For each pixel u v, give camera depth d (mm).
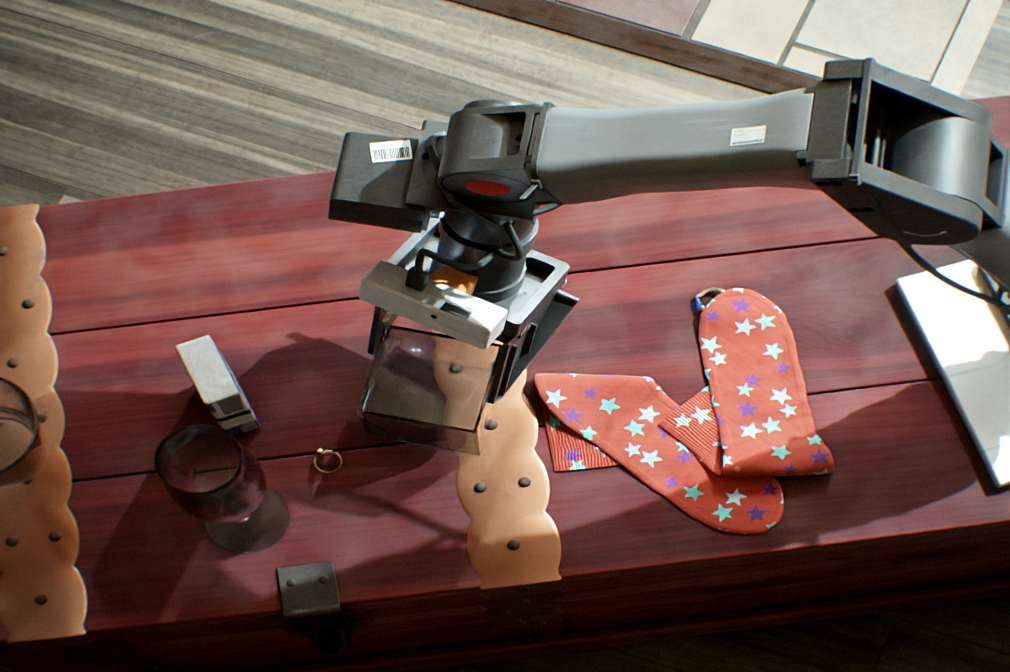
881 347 1599
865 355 1597
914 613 2049
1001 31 2260
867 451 1572
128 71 2257
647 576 1685
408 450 1578
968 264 1608
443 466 1573
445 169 1325
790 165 1218
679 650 2041
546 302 1484
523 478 1565
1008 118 1662
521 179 1316
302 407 1590
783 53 2242
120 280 1626
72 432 1586
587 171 1282
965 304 1597
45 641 1545
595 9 2261
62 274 1628
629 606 1843
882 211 1231
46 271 1629
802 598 1938
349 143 1391
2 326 1613
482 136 1319
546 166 1290
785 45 2244
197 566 1550
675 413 1580
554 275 1481
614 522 1557
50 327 1614
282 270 1627
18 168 2221
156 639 1704
